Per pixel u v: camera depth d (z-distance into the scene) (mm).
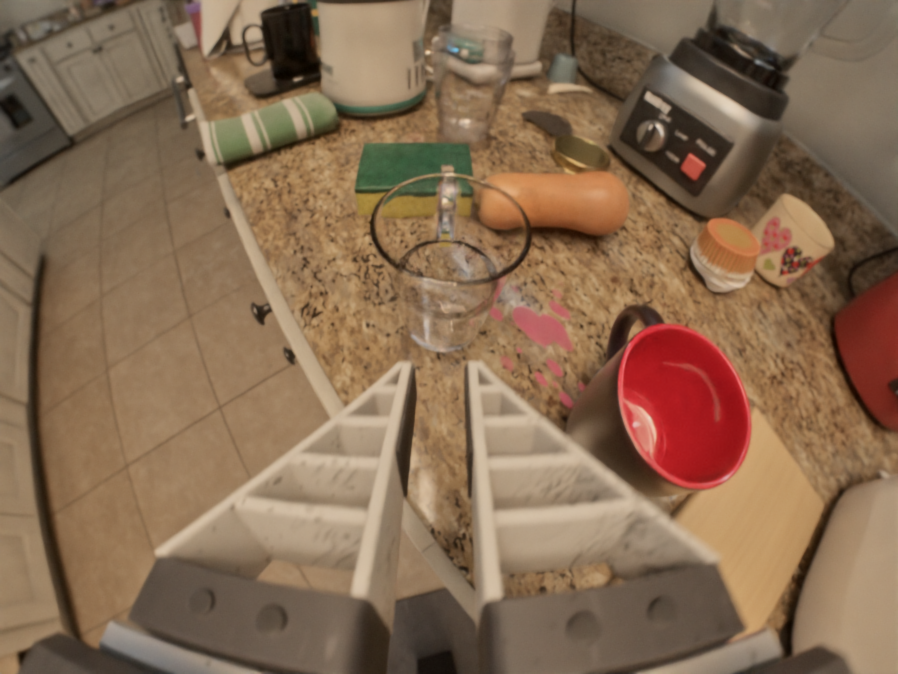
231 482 956
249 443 1026
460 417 216
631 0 390
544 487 70
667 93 285
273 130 315
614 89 505
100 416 976
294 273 258
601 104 473
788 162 338
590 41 479
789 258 271
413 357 233
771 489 188
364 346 234
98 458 902
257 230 279
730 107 245
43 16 1311
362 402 86
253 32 511
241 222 359
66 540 735
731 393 154
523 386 229
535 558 62
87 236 1406
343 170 325
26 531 599
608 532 57
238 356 1170
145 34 1714
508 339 246
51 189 1619
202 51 555
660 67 280
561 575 172
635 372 205
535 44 427
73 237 1398
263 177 315
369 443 81
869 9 171
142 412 1015
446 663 694
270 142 320
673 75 271
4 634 381
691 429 182
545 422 78
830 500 193
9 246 977
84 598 661
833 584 130
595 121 435
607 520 55
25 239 1104
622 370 147
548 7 382
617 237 310
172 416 1028
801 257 261
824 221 330
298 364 1180
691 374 179
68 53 1400
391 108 367
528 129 395
